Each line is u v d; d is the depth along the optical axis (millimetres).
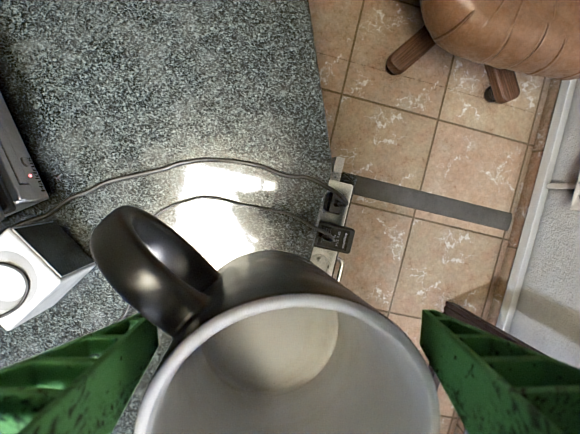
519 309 1169
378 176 1228
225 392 183
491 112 1237
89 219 466
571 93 1137
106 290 475
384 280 1260
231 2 456
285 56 466
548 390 76
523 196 1253
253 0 457
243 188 477
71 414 76
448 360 105
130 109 458
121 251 114
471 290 1286
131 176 460
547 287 1079
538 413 68
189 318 116
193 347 100
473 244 1272
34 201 430
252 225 481
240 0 456
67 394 75
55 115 452
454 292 1282
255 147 473
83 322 477
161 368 100
